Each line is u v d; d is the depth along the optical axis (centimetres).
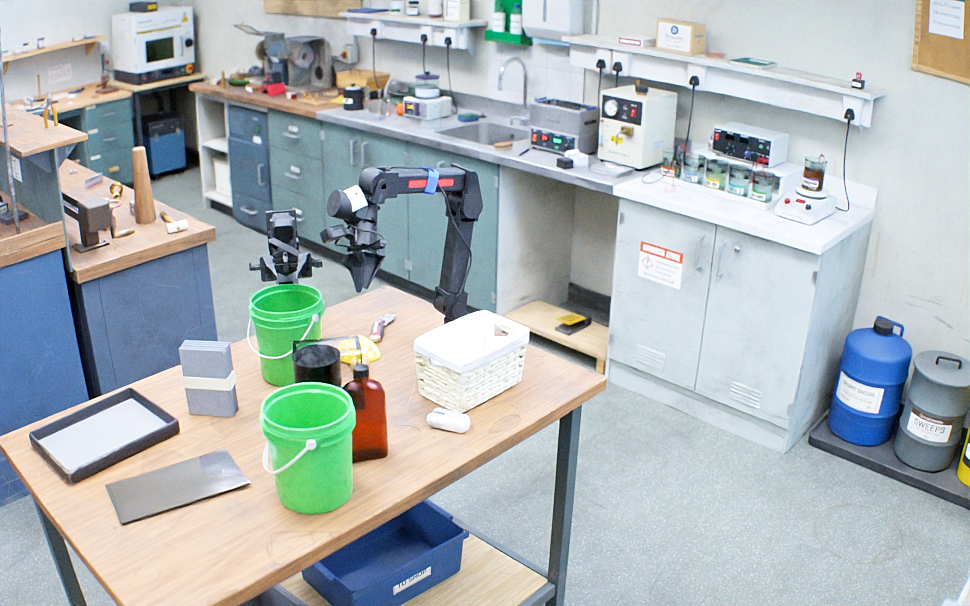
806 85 321.2
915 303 332.0
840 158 337.5
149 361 320.9
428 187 202.0
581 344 395.6
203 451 179.0
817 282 301.7
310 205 498.0
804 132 345.3
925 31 292.5
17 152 257.9
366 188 194.9
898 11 298.7
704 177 354.3
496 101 454.6
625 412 361.8
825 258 299.9
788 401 322.2
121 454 172.7
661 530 291.1
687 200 331.4
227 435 185.1
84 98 591.0
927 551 273.3
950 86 293.8
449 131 429.4
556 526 230.3
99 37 604.8
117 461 172.2
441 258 433.8
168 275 316.7
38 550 263.7
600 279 445.8
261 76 564.0
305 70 534.4
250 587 143.2
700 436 345.3
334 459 158.1
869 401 321.4
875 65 313.6
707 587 264.1
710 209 322.3
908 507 297.6
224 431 186.5
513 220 409.0
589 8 398.9
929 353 315.7
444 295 217.7
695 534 288.8
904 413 317.7
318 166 481.7
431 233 433.3
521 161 375.2
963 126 295.2
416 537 255.4
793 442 337.2
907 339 338.9
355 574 239.3
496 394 202.8
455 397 194.5
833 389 343.0
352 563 243.6
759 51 347.4
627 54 370.4
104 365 305.6
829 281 311.1
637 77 393.6
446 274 217.0
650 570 272.3
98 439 179.1
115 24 615.2
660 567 273.6
